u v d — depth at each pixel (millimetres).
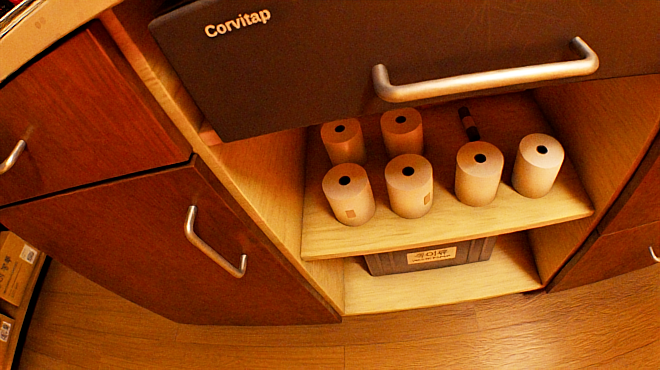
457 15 172
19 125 242
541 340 667
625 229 417
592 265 528
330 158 592
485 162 439
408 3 169
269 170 450
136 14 215
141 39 221
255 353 844
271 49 193
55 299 1146
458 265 755
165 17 174
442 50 192
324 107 230
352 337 813
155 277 540
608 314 638
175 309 717
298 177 577
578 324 655
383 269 758
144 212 360
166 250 442
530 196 462
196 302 650
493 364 671
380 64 202
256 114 235
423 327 781
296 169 573
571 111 453
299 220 543
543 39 179
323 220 546
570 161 483
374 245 493
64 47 186
